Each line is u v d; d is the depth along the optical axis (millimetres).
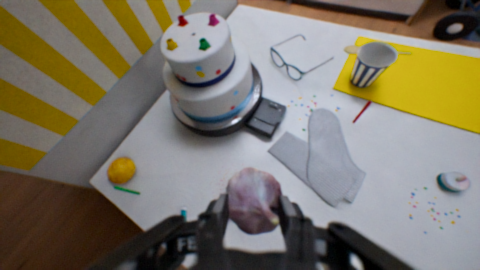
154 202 474
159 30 552
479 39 1369
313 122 488
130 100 567
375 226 381
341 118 490
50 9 354
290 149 468
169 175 499
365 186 414
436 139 433
